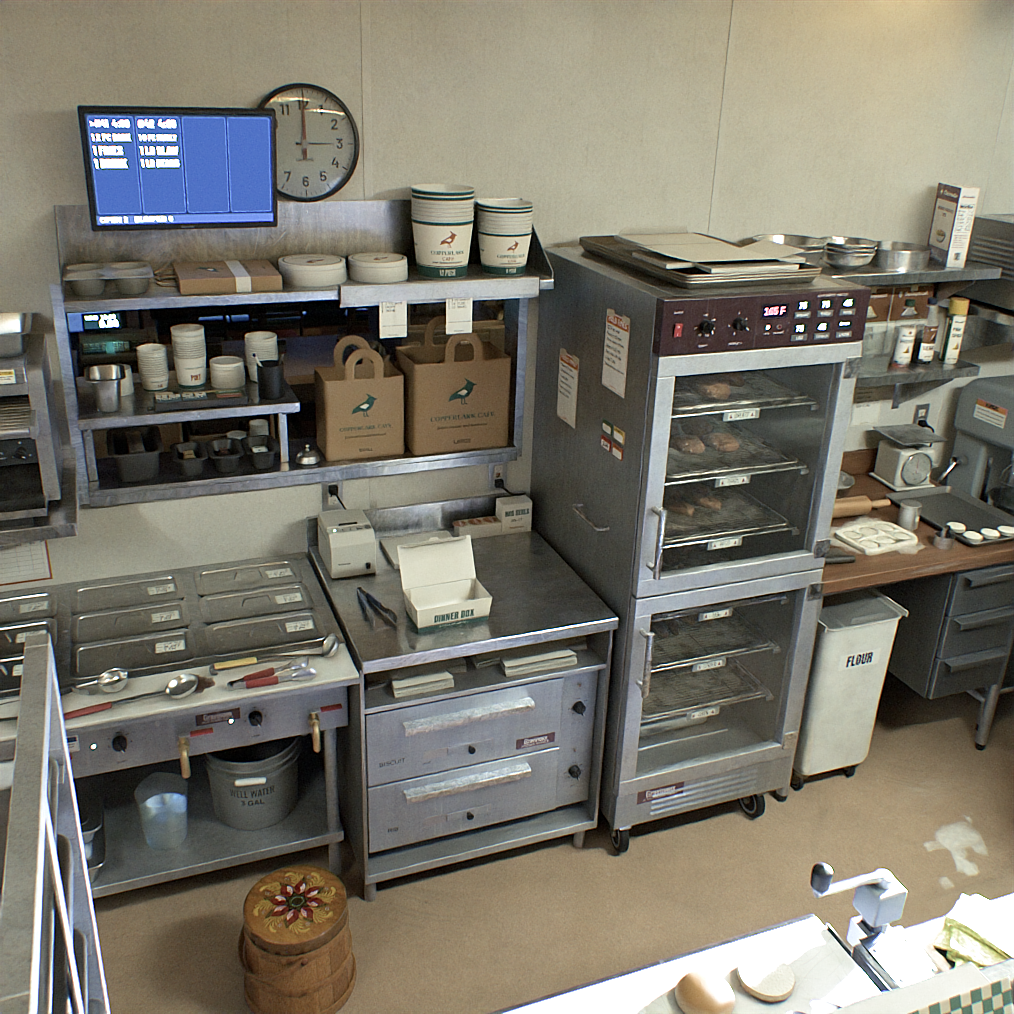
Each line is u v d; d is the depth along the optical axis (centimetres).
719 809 357.6
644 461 277.4
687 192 342.0
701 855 336.4
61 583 314.6
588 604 305.0
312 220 301.0
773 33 332.0
